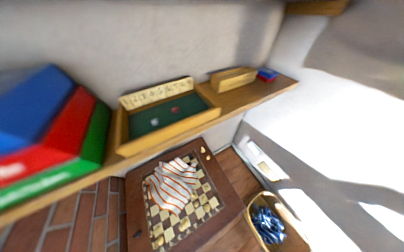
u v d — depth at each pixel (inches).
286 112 22.64
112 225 17.28
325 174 20.00
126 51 9.58
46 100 5.84
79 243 12.16
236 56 17.01
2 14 5.32
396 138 11.03
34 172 5.47
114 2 7.18
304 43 15.10
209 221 18.13
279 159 30.35
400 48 8.90
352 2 10.10
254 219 33.62
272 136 29.36
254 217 35.51
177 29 10.42
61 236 11.02
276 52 19.25
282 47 17.98
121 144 8.00
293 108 20.88
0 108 3.95
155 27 9.43
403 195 11.97
